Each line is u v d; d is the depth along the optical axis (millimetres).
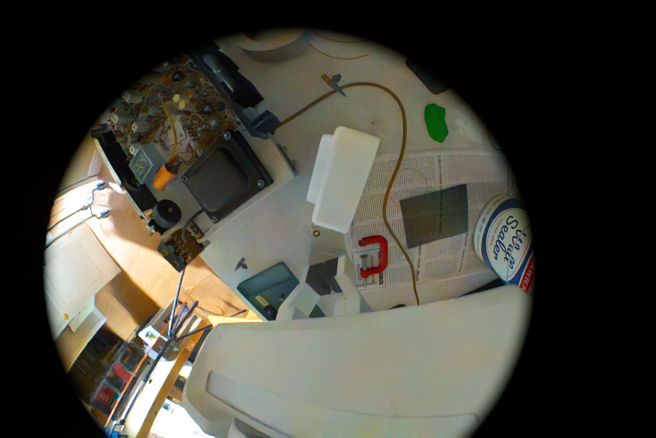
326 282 112
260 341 98
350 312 82
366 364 56
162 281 1693
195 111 189
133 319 2529
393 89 172
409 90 165
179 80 153
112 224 1370
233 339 115
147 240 1403
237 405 81
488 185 206
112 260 1679
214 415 74
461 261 309
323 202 167
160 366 1589
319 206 171
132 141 208
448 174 226
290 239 362
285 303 116
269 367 82
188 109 180
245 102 165
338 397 54
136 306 2199
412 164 237
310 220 332
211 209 237
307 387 64
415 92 164
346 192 156
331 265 112
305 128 240
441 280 347
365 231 323
